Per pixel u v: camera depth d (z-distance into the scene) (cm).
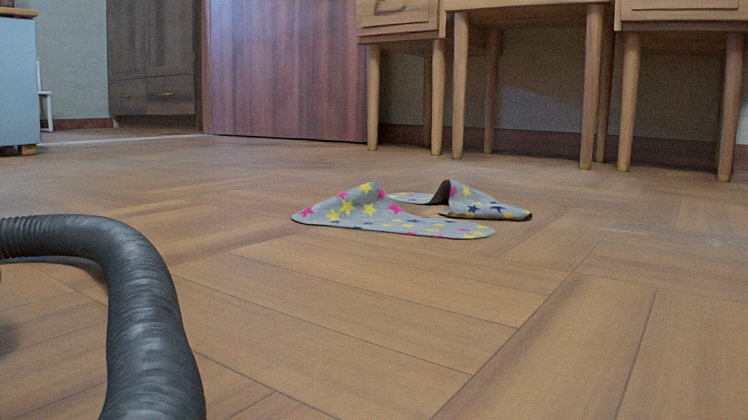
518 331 26.0
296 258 38.4
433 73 128.3
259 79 197.1
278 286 32.2
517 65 153.1
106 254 27.0
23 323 24.9
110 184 74.2
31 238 34.6
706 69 122.9
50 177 81.6
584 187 80.1
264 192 68.8
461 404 19.3
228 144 163.5
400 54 176.3
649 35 101.3
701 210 61.9
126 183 75.4
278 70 190.3
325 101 178.8
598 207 62.4
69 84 301.9
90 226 32.3
